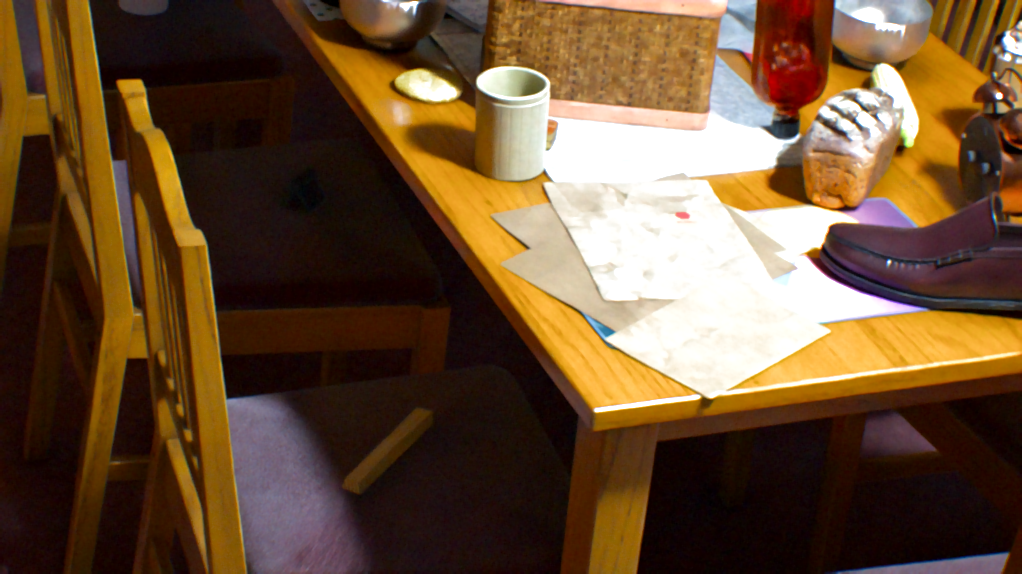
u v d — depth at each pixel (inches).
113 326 114.72
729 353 91.41
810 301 95.59
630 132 107.65
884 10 118.90
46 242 139.45
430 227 160.48
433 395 107.73
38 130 135.97
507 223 99.02
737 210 101.96
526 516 100.06
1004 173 100.40
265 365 143.13
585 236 98.23
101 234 112.25
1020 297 95.48
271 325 116.90
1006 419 111.36
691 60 106.90
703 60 106.89
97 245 112.45
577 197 101.60
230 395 139.84
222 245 118.08
